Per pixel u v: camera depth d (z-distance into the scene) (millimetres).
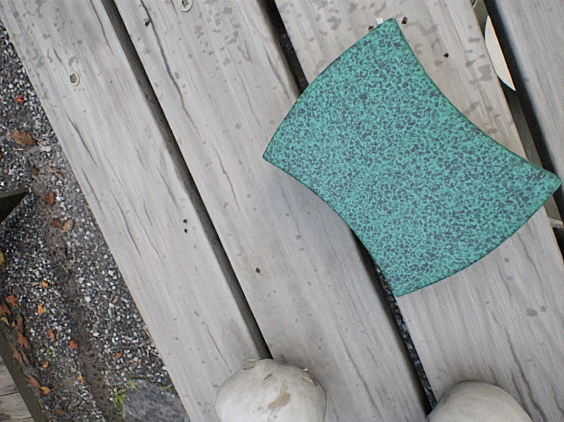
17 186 1405
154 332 235
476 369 172
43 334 1554
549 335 159
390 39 129
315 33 163
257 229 194
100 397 1519
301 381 179
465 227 134
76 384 1558
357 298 184
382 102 134
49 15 207
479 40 143
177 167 204
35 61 217
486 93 146
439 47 148
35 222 1419
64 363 1553
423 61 151
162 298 226
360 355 191
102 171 219
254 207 192
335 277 185
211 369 226
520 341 163
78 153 222
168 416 1405
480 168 129
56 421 1662
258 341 216
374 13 153
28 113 1308
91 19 198
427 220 138
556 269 152
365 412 197
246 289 205
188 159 198
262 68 174
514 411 144
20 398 1702
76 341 1493
